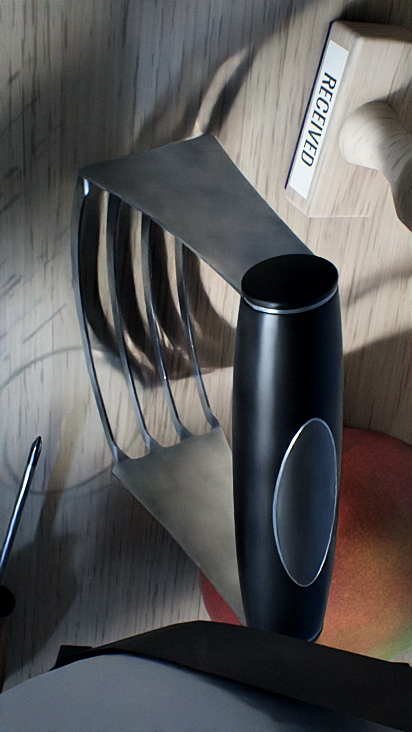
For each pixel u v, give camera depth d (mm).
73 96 353
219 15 360
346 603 423
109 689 112
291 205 415
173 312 418
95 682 115
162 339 423
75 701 112
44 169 362
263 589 335
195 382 424
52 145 359
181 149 345
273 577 330
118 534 469
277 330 279
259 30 370
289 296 276
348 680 106
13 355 397
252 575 333
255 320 280
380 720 96
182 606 513
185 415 449
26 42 337
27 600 467
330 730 104
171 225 307
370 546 421
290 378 287
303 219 421
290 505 312
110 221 373
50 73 346
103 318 405
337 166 388
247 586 338
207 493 403
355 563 420
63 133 359
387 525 425
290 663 112
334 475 315
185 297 407
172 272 408
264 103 386
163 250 401
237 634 123
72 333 403
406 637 446
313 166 389
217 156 339
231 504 399
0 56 336
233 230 304
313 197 392
